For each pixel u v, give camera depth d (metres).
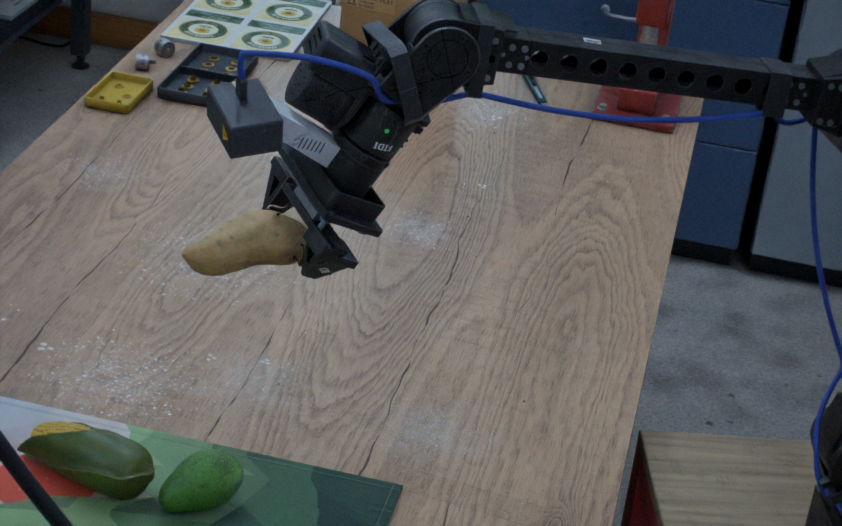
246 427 1.854
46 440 1.711
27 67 4.815
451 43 1.433
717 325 3.932
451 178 2.443
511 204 2.390
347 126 1.491
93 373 1.915
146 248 2.176
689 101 2.782
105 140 2.438
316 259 1.489
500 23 1.460
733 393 3.682
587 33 3.944
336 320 2.068
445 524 1.740
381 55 1.460
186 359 1.960
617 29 3.924
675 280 4.101
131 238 2.195
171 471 1.766
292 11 2.935
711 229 4.096
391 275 2.179
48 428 1.723
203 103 2.567
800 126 3.930
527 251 2.273
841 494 1.723
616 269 2.254
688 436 2.012
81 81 4.768
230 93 1.442
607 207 2.412
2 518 1.672
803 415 3.633
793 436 3.559
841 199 3.987
